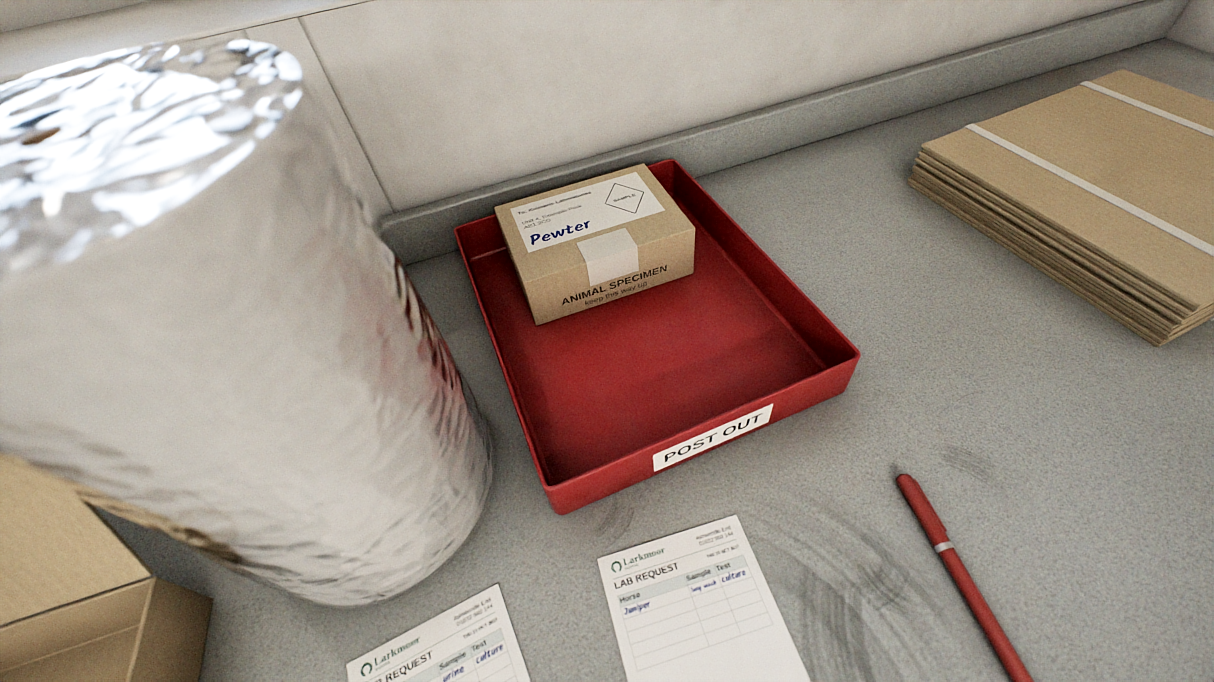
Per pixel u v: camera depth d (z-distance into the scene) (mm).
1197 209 471
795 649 324
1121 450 386
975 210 544
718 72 584
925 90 685
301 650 349
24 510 294
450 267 586
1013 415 412
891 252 540
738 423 395
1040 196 500
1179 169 508
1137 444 388
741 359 465
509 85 514
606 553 372
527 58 502
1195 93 678
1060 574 338
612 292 516
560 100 543
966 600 330
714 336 484
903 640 323
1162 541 345
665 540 373
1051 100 606
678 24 530
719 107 616
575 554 373
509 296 542
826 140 682
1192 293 411
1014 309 479
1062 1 686
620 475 379
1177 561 337
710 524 377
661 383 456
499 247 589
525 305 532
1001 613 327
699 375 458
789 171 646
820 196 609
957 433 406
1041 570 341
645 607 346
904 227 562
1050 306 477
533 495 405
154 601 327
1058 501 367
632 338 491
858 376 447
